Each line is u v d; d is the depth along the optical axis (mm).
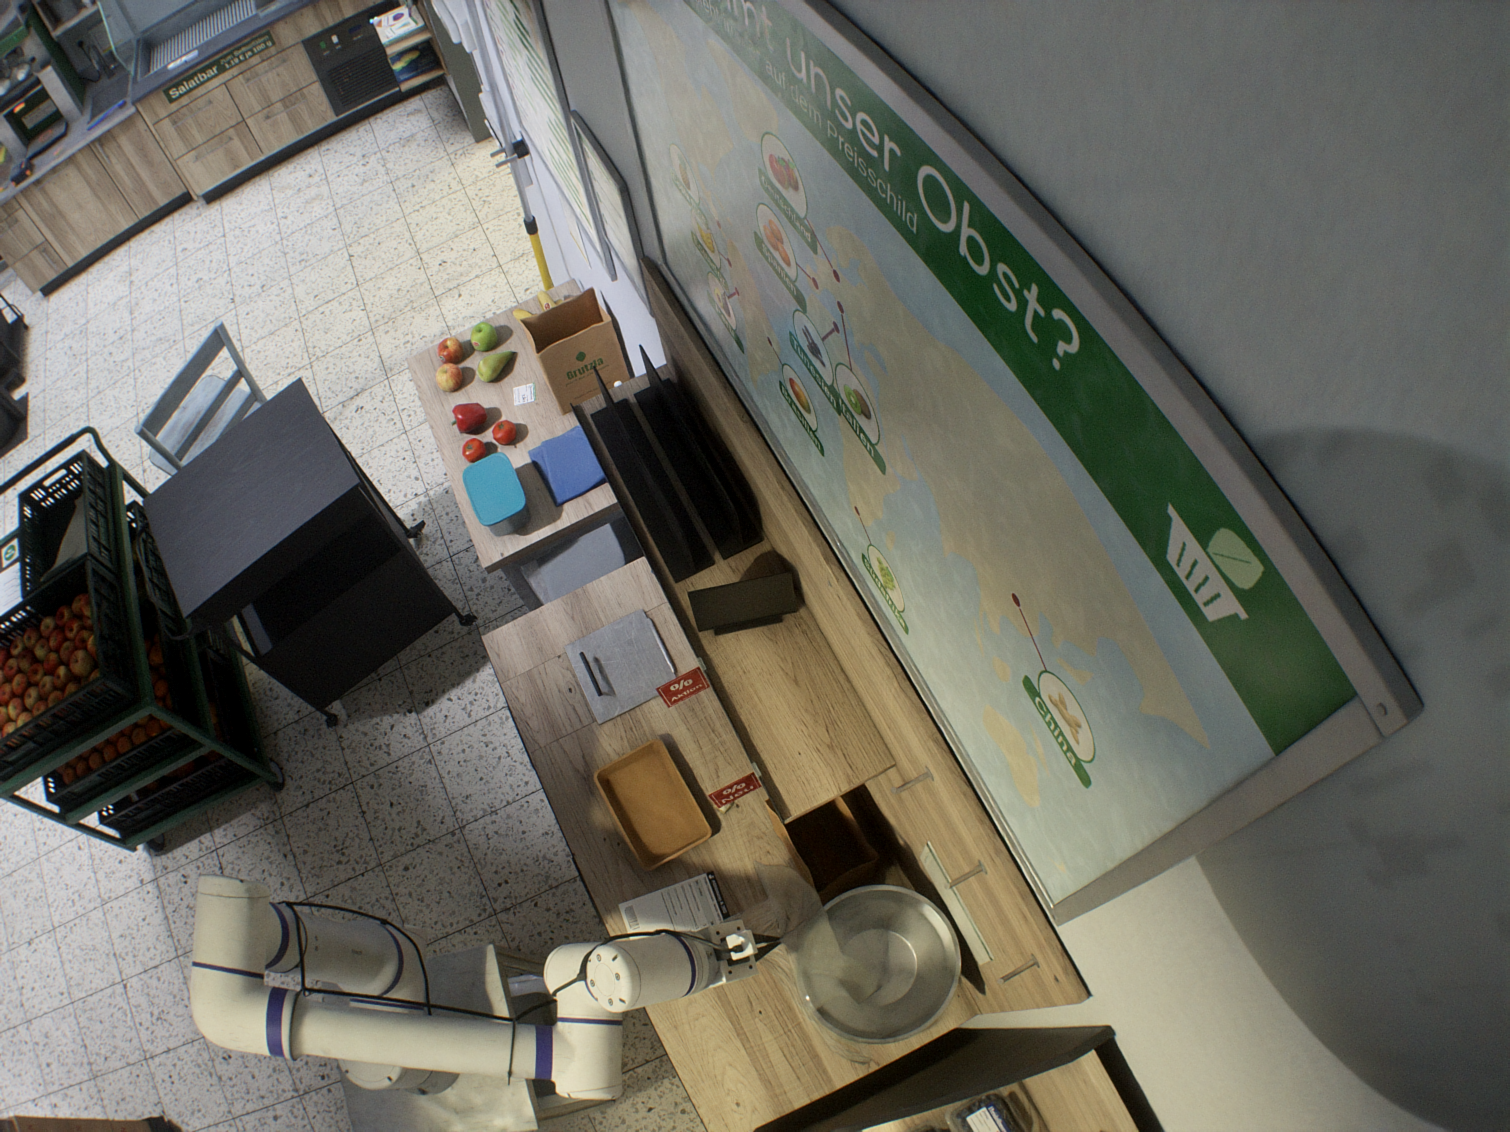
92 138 3782
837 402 952
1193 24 299
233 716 2945
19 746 2197
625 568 2336
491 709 3183
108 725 2299
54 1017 2793
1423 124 226
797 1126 1879
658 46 913
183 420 3302
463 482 2397
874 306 739
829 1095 2358
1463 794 333
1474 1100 364
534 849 2980
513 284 3940
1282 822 499
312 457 2491
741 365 1273
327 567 2776
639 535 1661
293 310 4039
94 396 4006
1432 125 222
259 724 3228
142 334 4130
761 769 1481
